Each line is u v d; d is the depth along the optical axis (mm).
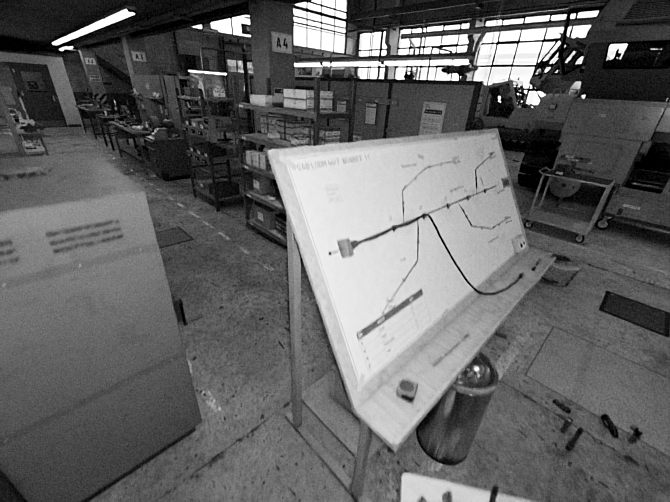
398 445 1009
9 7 5443
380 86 4610
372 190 1322
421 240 1501
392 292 1319
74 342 1161
